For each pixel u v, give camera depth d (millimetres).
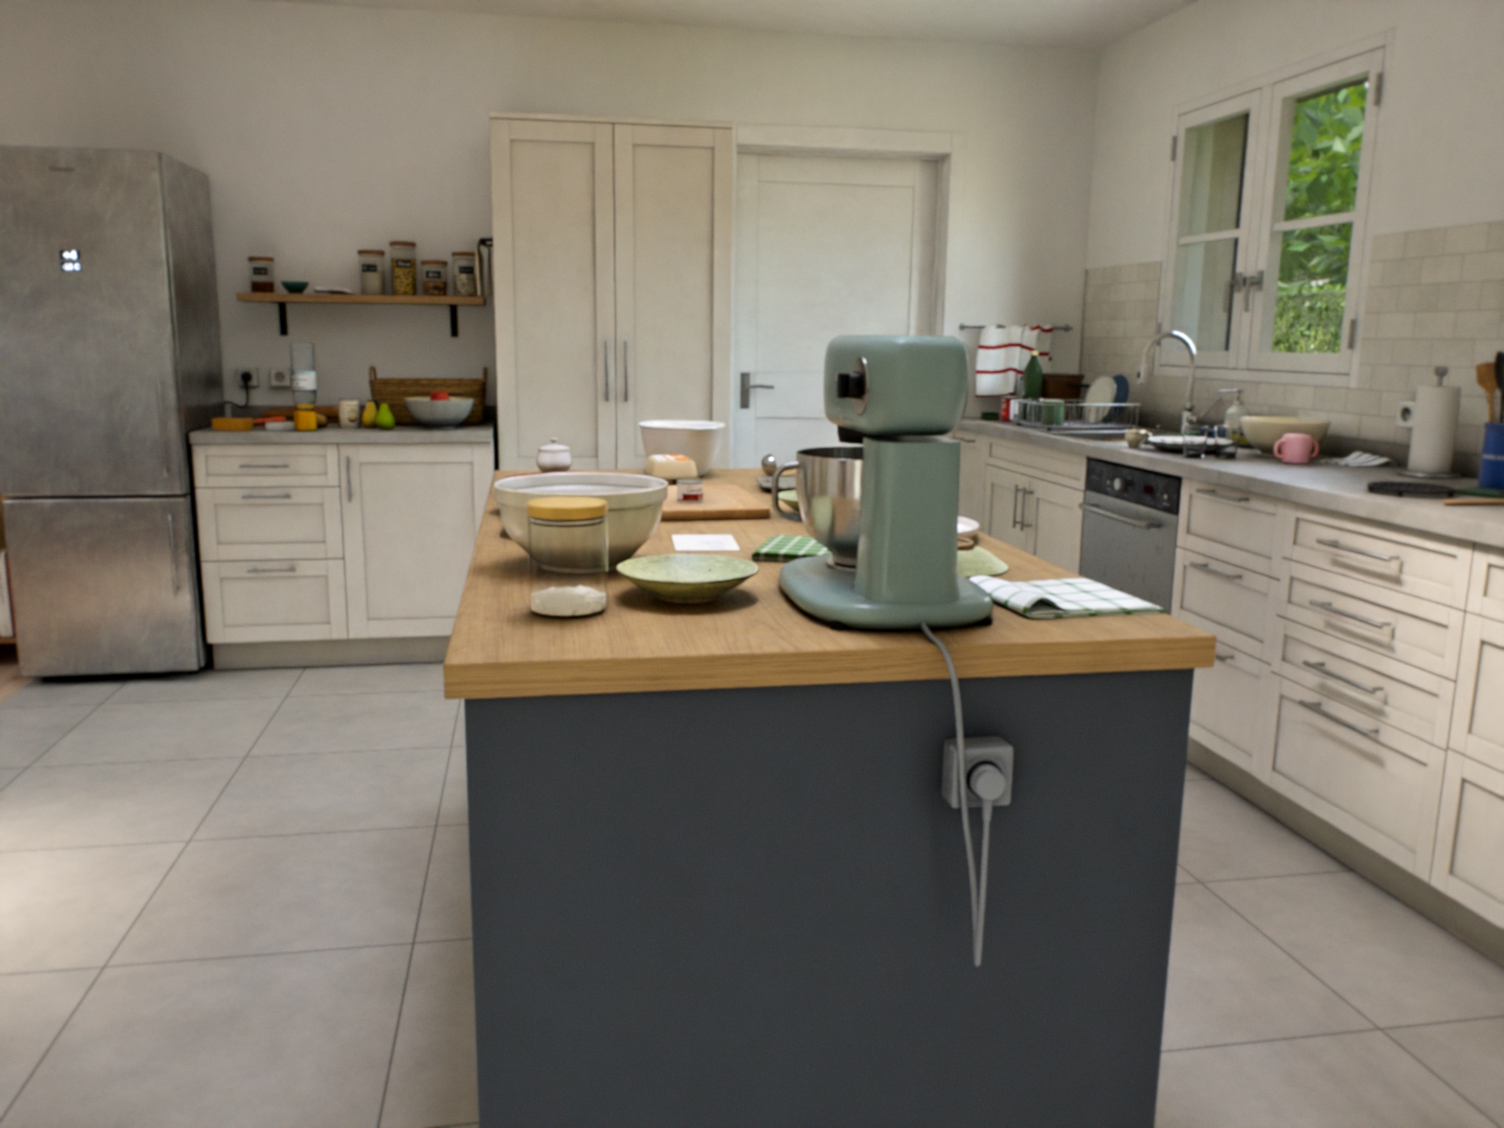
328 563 4309
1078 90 5078
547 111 4714
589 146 4316
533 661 1249
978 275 5155
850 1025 1411
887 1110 1443
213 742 3609
